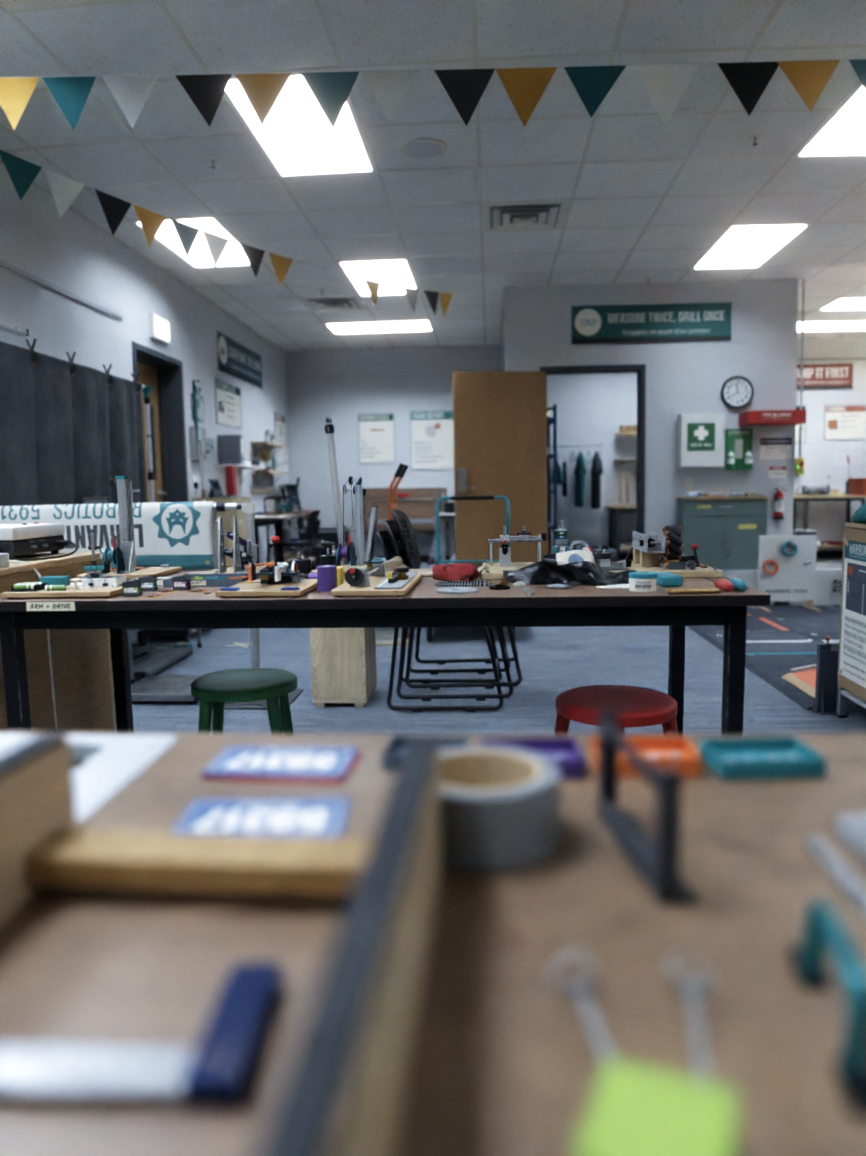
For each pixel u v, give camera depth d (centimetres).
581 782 64.5
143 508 373.6
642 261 678.3
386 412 1085.8
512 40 336.6
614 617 180.7
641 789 62.7
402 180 492.1
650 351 755.9
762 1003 36.1
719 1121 23.8
